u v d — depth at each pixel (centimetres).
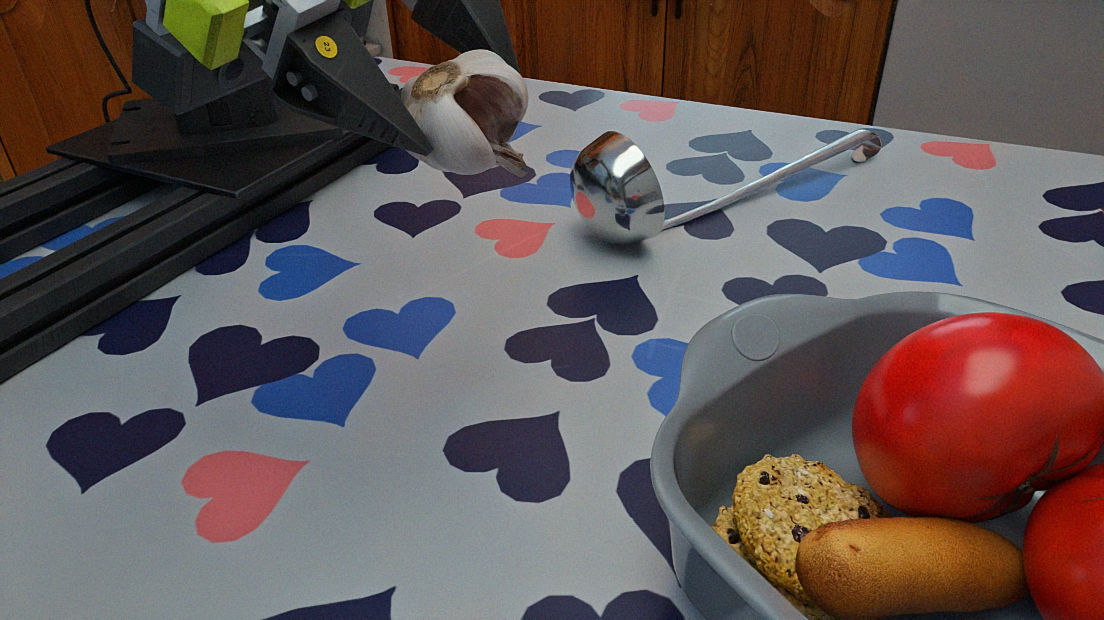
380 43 199.1
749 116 84.4
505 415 47.5
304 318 56.2
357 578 38.4
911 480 33.1
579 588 37.6
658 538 39.9
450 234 65.5
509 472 43.7
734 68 196.4
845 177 72.1
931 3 170.6
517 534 40.3
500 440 45.8
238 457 45.2
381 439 46.1
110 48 135.1
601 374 50.4
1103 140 168.6
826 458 43.0
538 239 64.4
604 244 63.5
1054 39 163.9
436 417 47.5
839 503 36.7
